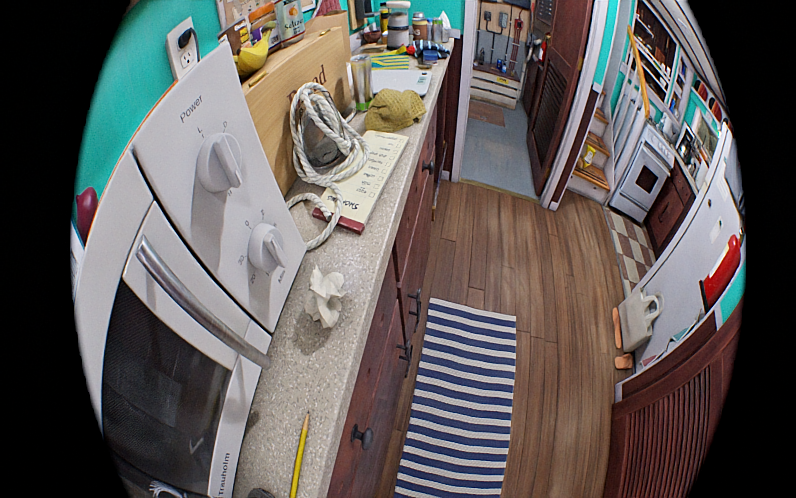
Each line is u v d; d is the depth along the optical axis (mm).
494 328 1140
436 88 583
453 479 783
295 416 202
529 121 2273
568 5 791
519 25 1862
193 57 200
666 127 877
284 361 233
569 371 966
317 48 350
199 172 107
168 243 88
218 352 145
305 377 225
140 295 59
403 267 535
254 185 179
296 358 236
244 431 182
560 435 802
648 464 277
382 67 695
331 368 232
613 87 1221
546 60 1368
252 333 196
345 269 295
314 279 237
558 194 1448
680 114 667
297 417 201
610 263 1282
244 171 162
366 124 445
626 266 1251
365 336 278
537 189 1597
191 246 114
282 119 317
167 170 78
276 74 271
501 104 2423
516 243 1411
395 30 732
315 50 346
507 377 1004
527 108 2308
